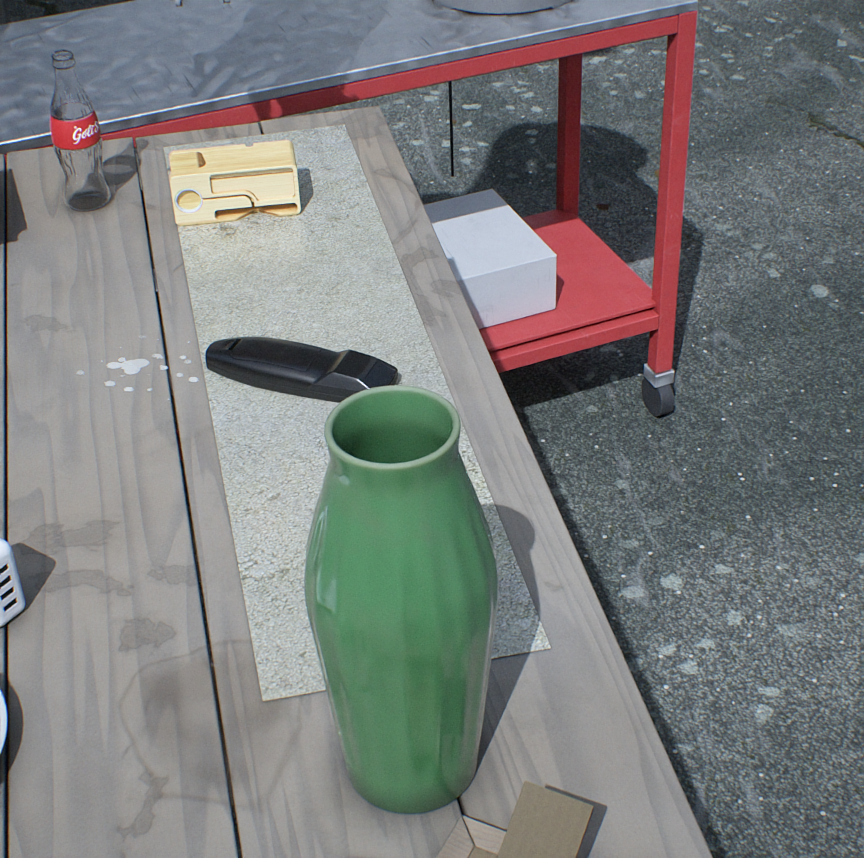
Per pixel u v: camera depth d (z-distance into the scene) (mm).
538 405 2659
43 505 1313
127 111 1962
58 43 2137
